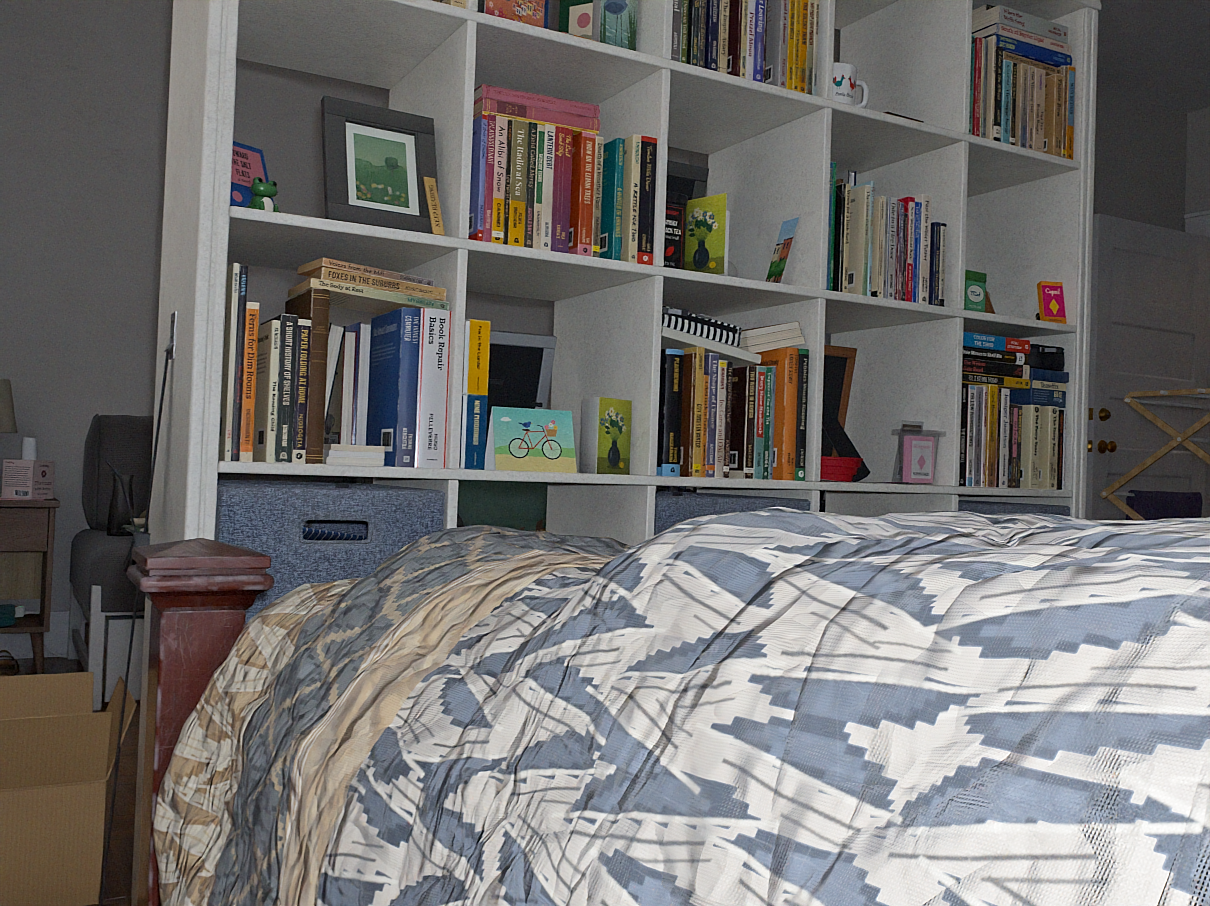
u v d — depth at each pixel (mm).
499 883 481
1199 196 5661
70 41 4062
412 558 884
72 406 4060
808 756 381
